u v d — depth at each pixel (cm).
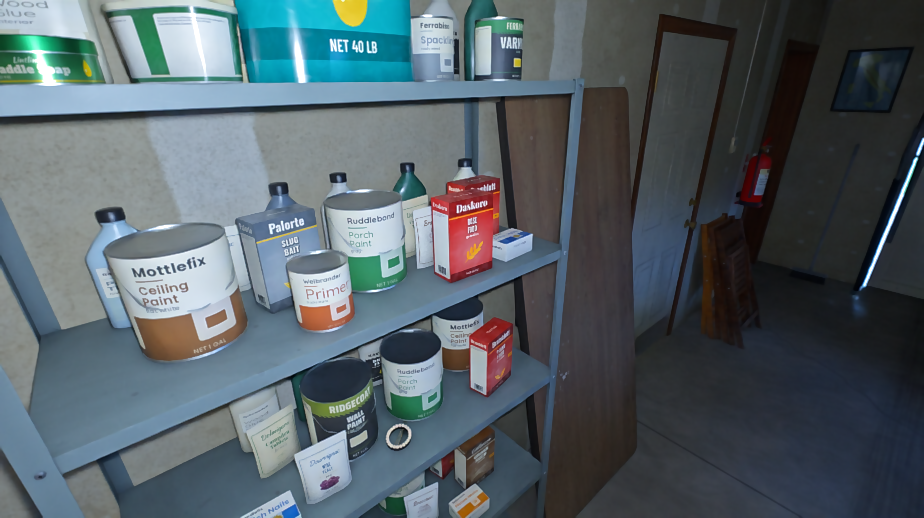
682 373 278.1
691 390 262.6
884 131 353.2
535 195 143.1
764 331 323.1
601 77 169.2
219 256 69.3
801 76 373.4
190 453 102.5
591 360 179.6
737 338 299.8
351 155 107.7
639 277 253.0
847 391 259.6
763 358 291.7
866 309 351.5
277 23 61.1
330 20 64.3
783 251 430.9
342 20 65.4
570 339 167.3
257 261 79.5
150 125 79.2
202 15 56.0
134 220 81.8
